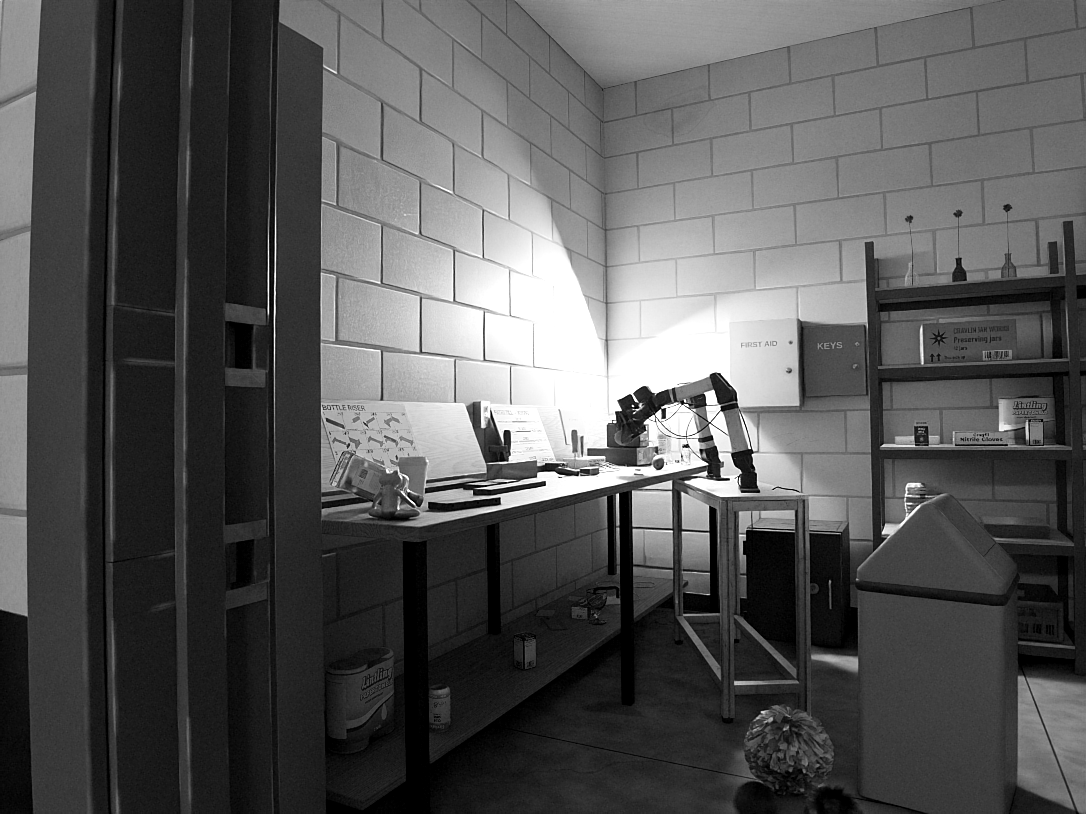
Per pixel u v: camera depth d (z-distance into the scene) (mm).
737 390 3881
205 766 478
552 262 3781
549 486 2521
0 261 519
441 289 2901
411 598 1611
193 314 482
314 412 1592
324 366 2320
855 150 3767
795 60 3918
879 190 3708
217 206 501
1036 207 3378
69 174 448
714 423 4087
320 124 1626
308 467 1572
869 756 1980
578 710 2700
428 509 1880
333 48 2382
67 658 438
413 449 2555
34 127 472
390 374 2610
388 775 1792
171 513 477
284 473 1512
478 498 1963
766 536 3512
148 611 459
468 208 3089
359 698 1931
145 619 457
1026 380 3386
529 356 3532
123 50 451
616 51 3996
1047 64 3360
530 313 3554
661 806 2000
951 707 1855
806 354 3777
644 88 4328
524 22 3576
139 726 450
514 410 3308
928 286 3203
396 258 2655
